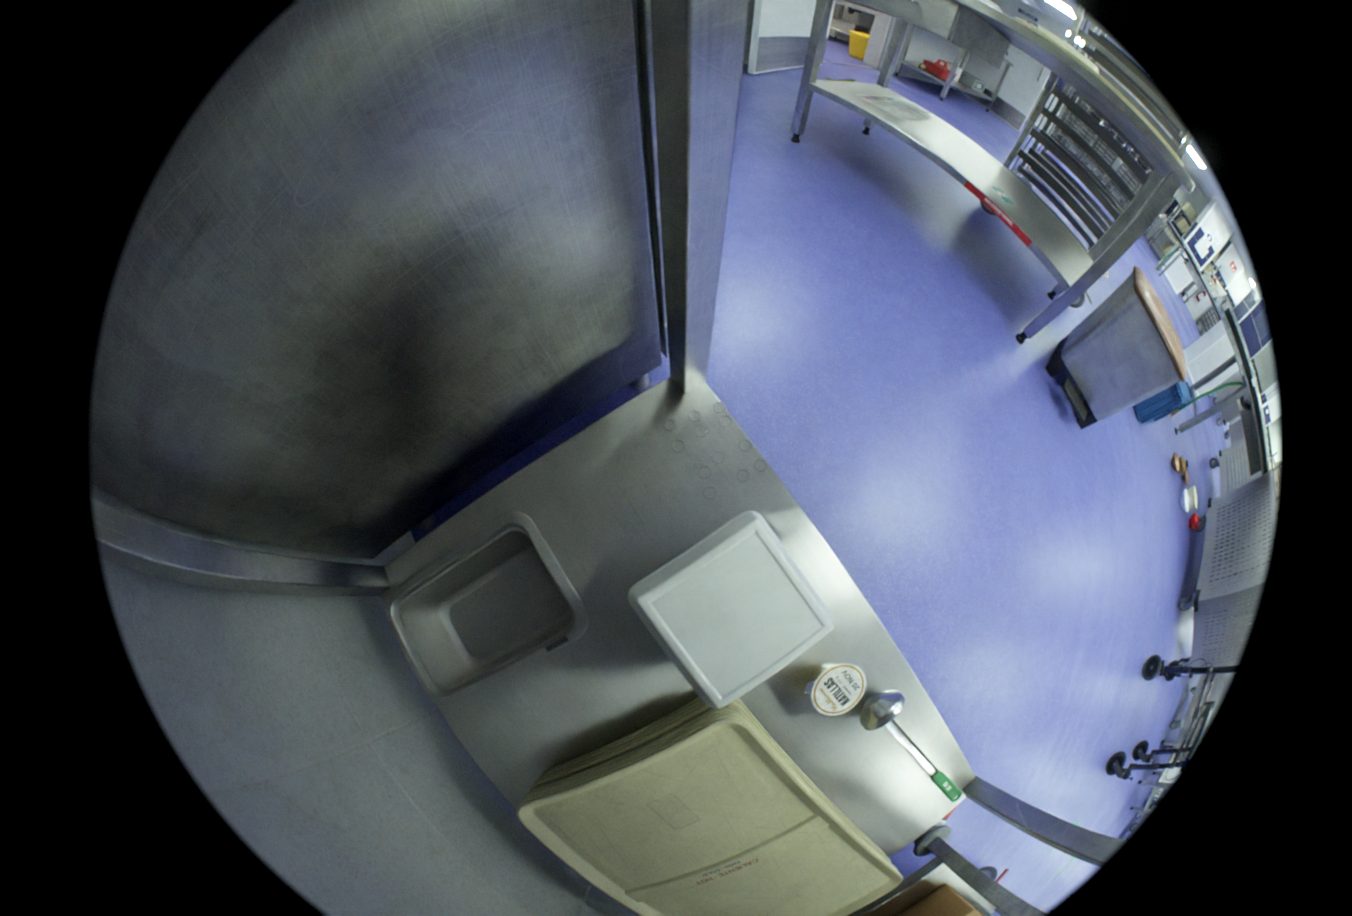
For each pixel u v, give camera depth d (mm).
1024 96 1414
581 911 222
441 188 177
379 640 420
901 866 380
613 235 320
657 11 100
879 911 186
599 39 133
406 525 506
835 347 807
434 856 168
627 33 136
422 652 356
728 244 902
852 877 222
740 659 255
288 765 103
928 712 396
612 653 439
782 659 253
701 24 100
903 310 850
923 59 1525
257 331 134
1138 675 430
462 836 240
